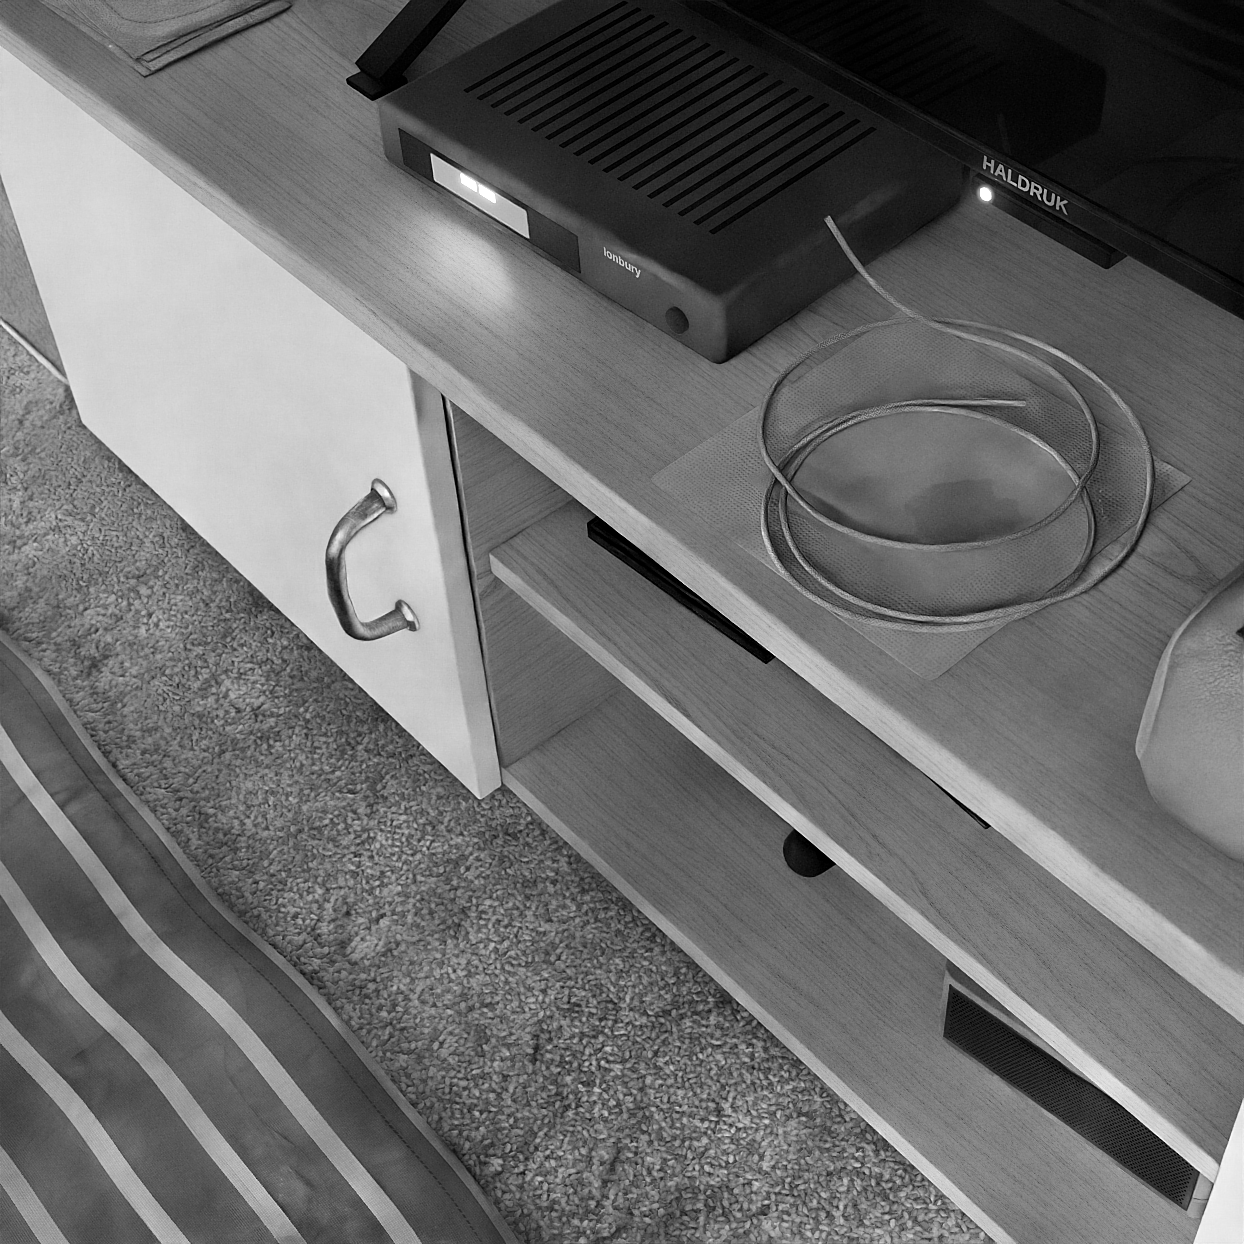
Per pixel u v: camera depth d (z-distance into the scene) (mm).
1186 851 728
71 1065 1215
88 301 1339
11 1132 1187
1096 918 934
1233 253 814
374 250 991
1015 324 929
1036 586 817
